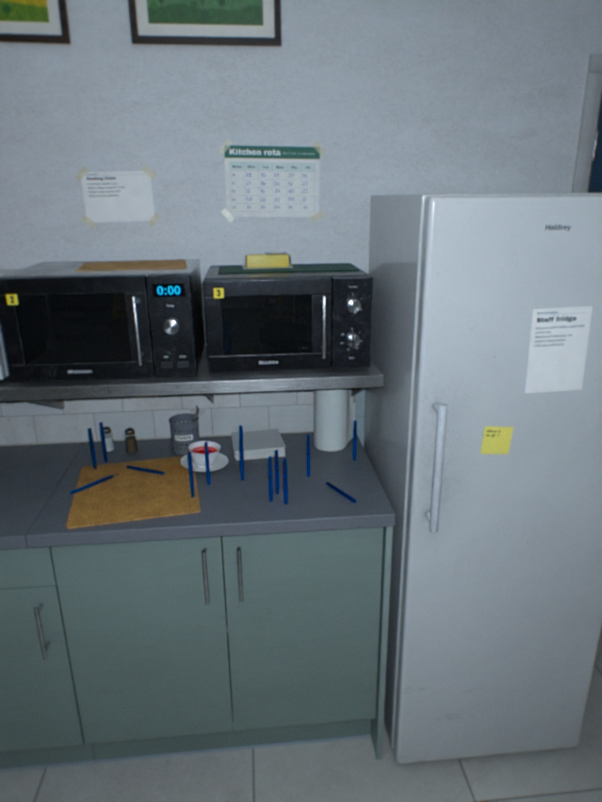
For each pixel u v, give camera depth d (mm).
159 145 1789
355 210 1908
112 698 1735
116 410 2037
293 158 1837
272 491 1638
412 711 1762
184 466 1805
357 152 1851
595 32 1806
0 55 1673
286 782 1825
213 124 1785
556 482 1548
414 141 1857
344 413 1944
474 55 1794
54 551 1558
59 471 1840
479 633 1689
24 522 1552
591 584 1671
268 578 1652
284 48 1737
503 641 1708
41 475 1814
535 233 1327
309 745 1947
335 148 1841
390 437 1735
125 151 1785
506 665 1739
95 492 1697
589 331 1418
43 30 1658
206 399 2057
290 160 1838
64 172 1787
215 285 1564
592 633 1732
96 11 1661
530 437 1497
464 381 1428
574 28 1797
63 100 1725
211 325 1597
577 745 1880
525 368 1433
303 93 1781
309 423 2125
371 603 1715
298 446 2010
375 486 1729
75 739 1772
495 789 1798
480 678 1746
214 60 1729
